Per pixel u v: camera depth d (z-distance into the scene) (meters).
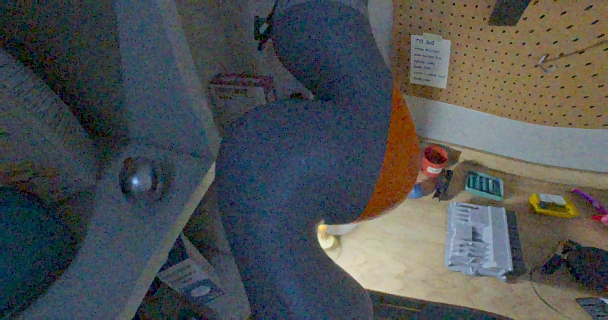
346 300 0.251
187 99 0.282
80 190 0.341
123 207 0.313
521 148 0.718
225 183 0.262
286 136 0.255
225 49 0.868
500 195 0.731
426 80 0.694
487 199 0.737
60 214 0.317
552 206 0.661
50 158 0.290
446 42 0.587
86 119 0.422
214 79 0.836
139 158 0.286
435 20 0.558
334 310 0.240
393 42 0.653
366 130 0.266
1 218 0.203
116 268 0.255
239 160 0.258
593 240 0.610
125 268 0.255
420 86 0.716
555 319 0.510
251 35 0.815
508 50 0.529
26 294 0.226
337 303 0.244
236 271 0.600
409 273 0.640
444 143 0.832
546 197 0.666
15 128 0.256
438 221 0.722
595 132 0.613
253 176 0.252
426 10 0.549
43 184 0.308
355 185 0.258
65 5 0.234
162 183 0.300
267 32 0.599
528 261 0.589
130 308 0.233
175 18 0.224
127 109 0.341
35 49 0.315
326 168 0.252
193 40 0.715
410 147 0.284
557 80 0.536
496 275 0.575
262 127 0.262
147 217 0.299
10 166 0.279
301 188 0.252
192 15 0.676
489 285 0.569
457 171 0.825
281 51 0.339
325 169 0.252
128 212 0.307
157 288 0.563
